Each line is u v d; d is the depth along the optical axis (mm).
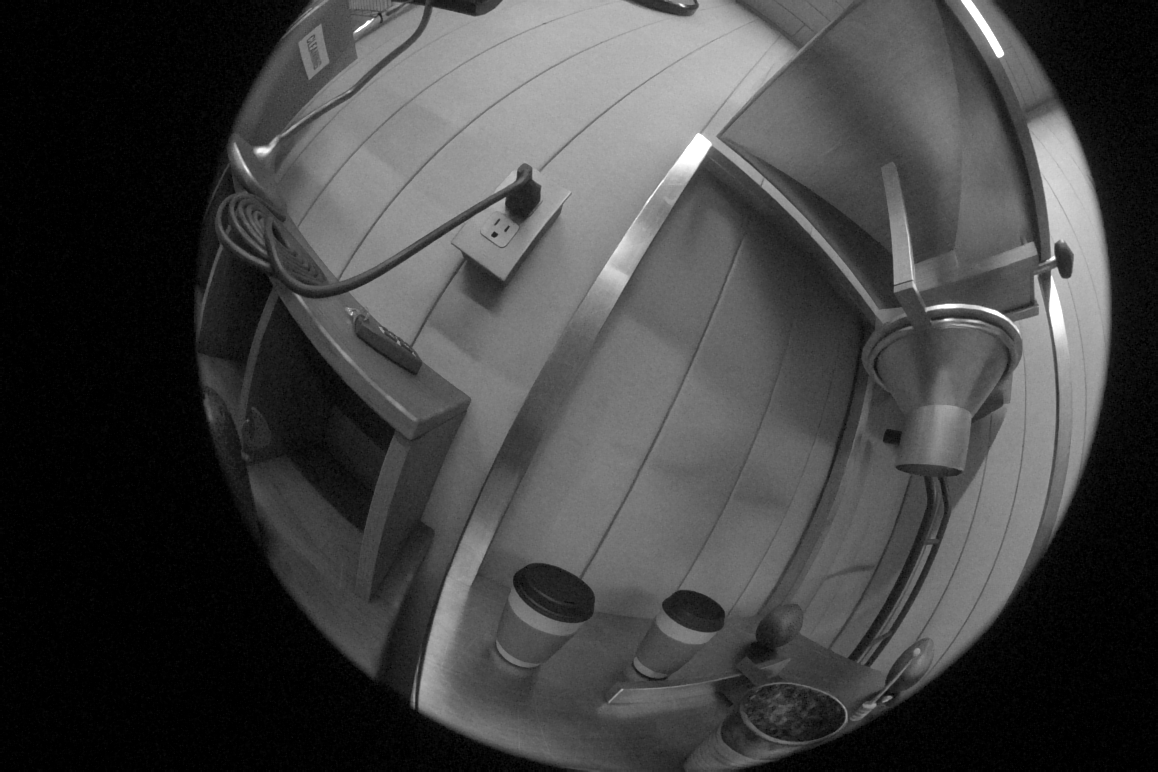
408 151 253
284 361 84
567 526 258
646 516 293
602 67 403
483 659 79
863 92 189
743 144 362
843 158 248
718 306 387
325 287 86
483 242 243
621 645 172
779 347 419
